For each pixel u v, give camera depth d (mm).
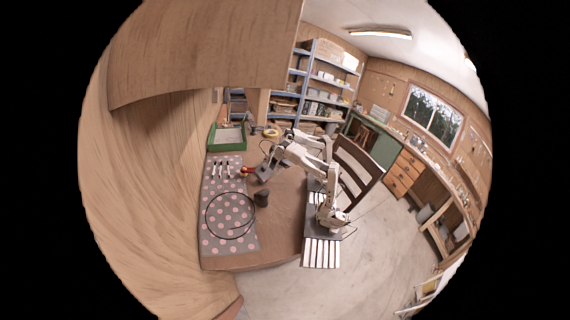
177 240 192
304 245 370
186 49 64
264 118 189
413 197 1506
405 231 1078
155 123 176
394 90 1866
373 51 1777
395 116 1974
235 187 562
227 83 101
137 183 110
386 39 1011
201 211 417
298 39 1717
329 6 805
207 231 360
